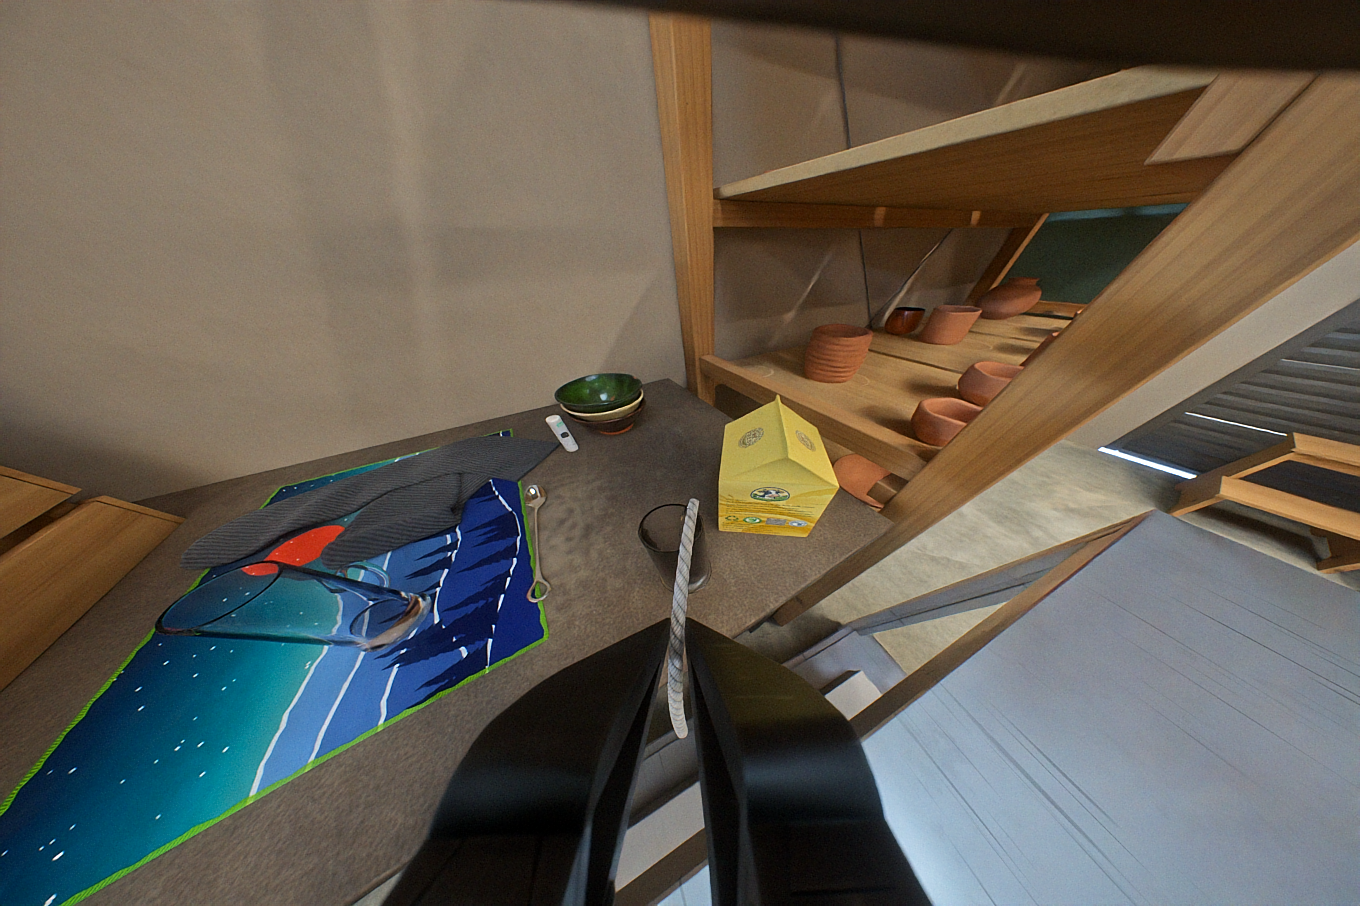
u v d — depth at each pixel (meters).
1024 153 0.210
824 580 0.514
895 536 0.320
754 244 0.471
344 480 0.324
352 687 0.170
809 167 0.262
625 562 0.234
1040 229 0.859
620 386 0.402
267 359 0.294
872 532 0.252
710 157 0.327
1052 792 0.132
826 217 0.462
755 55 0.320
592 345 0.451
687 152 0.314
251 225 0.239
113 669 0.182
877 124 0.438
